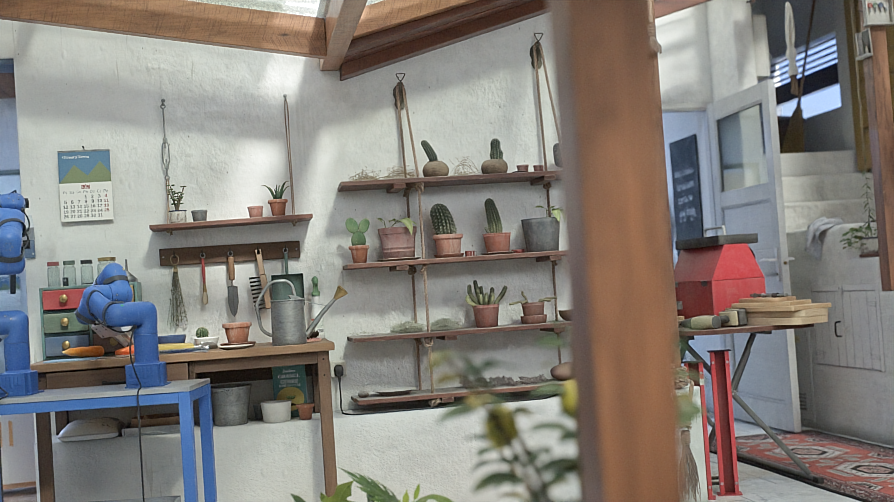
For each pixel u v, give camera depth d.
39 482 4.135
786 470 5.398
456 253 4.709
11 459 6.389
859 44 6.063
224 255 4.722
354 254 4.675
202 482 4.378
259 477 4.413
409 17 4.506
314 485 4.447
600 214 1.249
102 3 4.313
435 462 4.528
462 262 4.907
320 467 4.454
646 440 1.247
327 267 4.812
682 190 8.127
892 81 7.235
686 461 4.653
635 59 1.264
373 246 4.848
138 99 4.713
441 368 4.872
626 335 1.248
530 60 4.997
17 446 6.402
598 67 1.256
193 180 4.735
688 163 7.989
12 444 6.378
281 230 4.787
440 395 4.610
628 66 1.262
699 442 4.718
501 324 4.923
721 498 4.958
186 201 4.727
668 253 4.740
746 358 5.199
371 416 4.510
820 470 5.418
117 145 4.691
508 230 4.947
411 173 4.889
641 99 1.263
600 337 1.243
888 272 5.966
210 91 4.763
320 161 4.826
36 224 4.624
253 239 4.766
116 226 4.675
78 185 4.634
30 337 4.607
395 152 4.881
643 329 1.252
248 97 4.788
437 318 4.878
